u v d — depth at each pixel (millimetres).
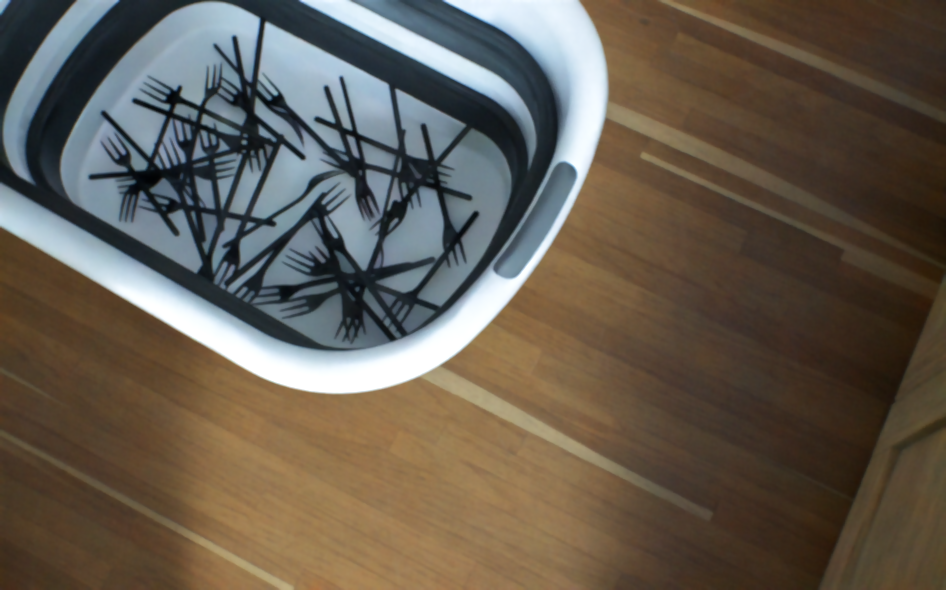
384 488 961
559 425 978
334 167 1059
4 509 956
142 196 1050
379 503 957
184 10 1077
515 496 958
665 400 986
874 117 1077
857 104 1082
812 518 951
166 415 983
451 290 1018
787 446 972
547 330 1007
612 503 956
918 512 734
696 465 966
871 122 1076
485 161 1060
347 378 756
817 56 1100
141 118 1077
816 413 981
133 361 999
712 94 1086
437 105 1030
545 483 962
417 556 942
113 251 791
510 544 945
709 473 964
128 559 942
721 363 997
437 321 773
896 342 1002
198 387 991
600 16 1116
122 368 997
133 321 1012
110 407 985
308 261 1027
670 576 936
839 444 972
